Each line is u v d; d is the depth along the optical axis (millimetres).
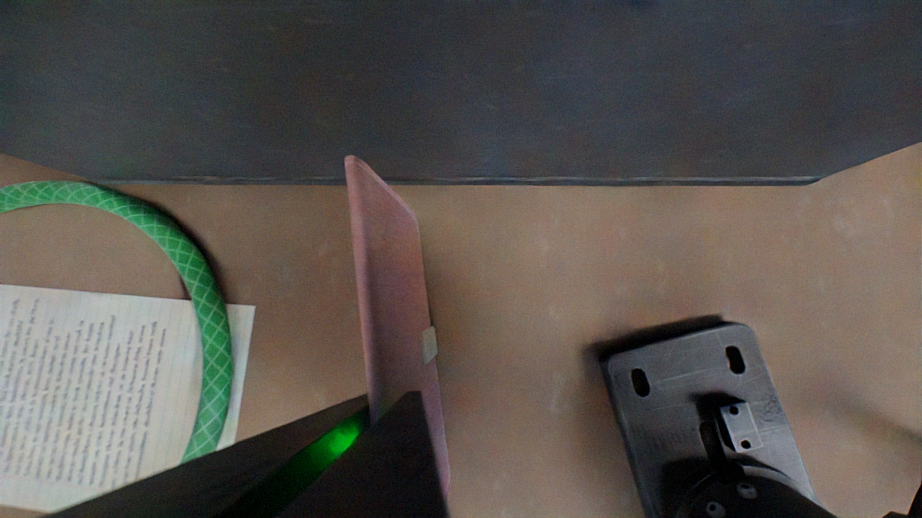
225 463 59
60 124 129
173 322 196
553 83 96
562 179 173
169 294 199
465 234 189
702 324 173
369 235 109
